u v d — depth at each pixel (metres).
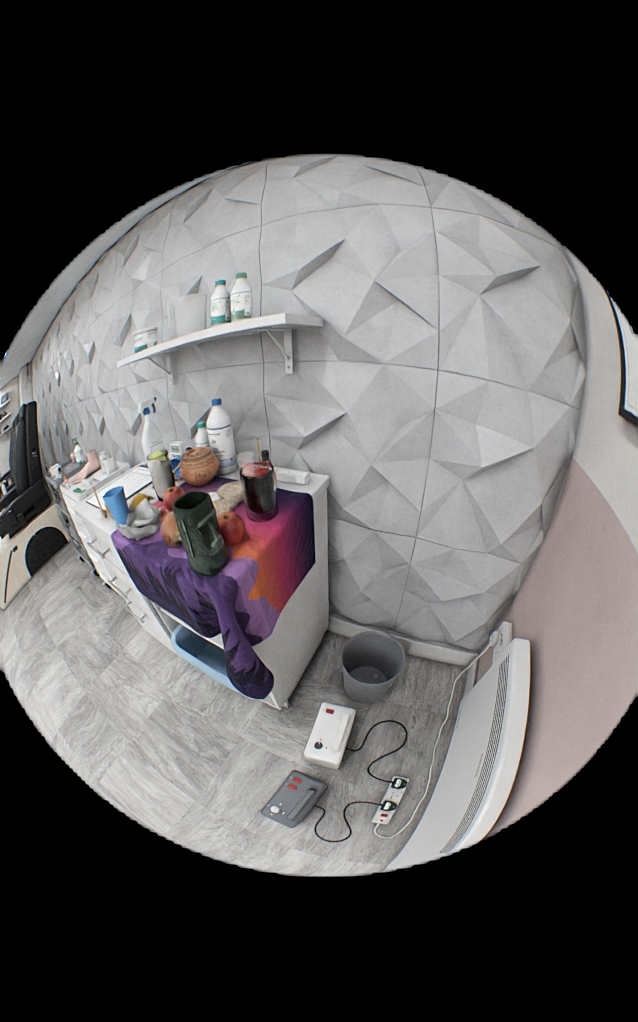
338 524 1.049
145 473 0.965
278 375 0.829
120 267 0.744
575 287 0.295
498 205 0.212
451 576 0.956
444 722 0.913
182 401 1.051
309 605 0.995
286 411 0.880
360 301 0.599
